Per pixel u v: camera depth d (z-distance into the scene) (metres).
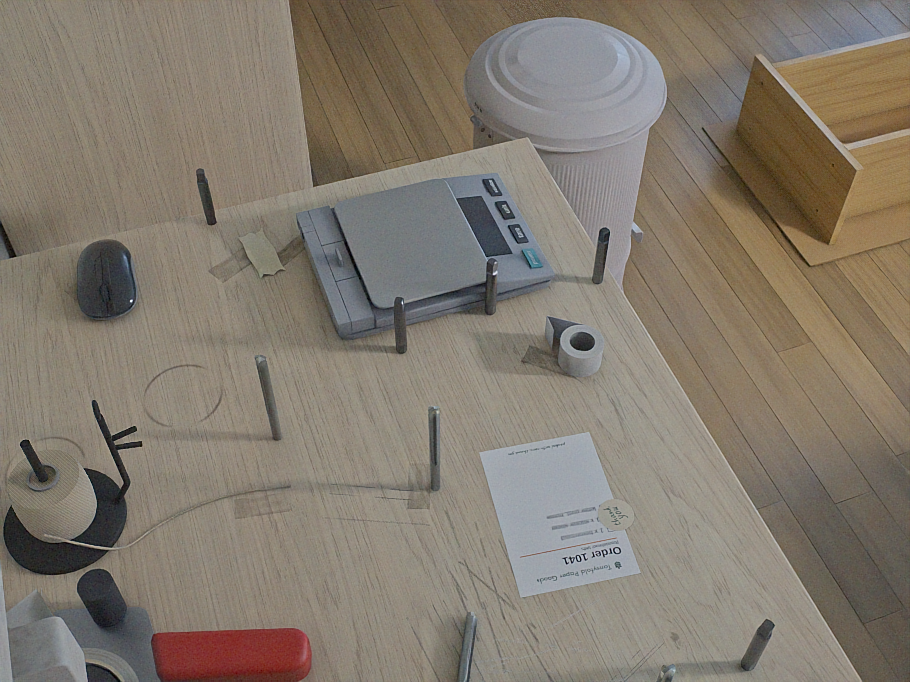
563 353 1.036
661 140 2.650
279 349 1.070
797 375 2.188
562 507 0.956
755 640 0.822
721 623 0.887
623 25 2.955
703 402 2.145
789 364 2.206
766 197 2.511
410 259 1.100
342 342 1.076
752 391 2.162
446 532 0.940
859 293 2.331
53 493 0.885
